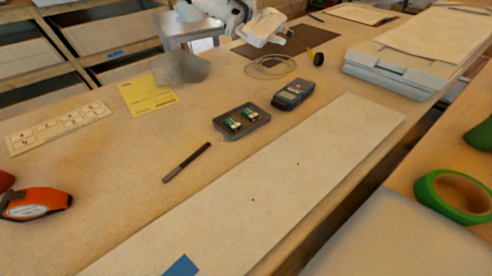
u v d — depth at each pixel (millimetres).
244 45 845
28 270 316
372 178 1217
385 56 600
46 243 342
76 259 325
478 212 332
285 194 375
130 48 1571
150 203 387
